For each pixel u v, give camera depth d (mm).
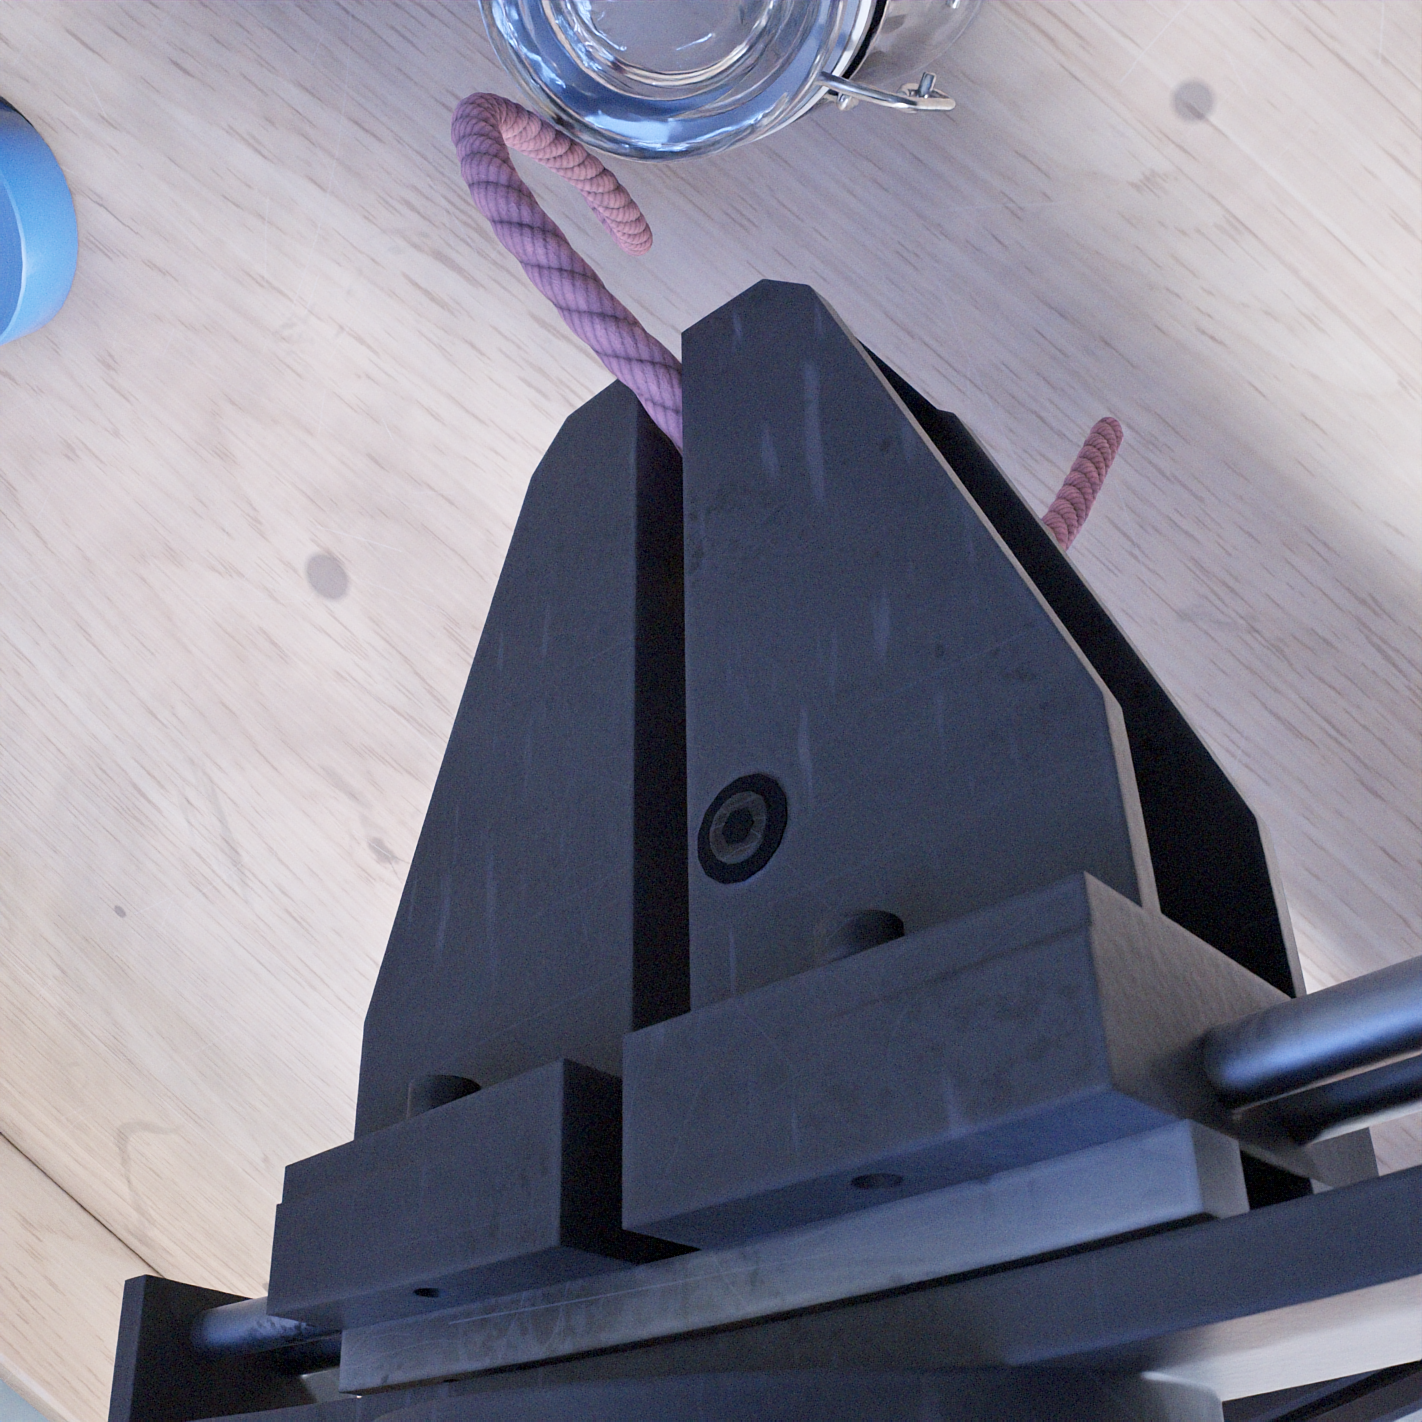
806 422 125
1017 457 293
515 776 133
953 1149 81
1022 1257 81
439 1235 104
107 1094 520
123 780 436
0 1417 514
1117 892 83
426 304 325
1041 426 289
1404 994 77
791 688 113
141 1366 136
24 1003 514
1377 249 251
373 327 333
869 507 115
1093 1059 75
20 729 444
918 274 284
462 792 137
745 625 119
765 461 126
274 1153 496
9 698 439
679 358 310
